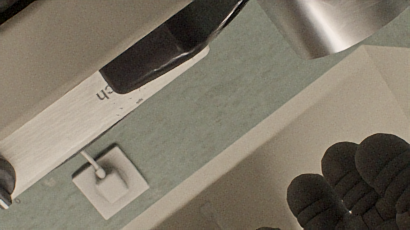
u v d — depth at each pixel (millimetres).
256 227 879
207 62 816
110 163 800
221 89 828
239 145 849
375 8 369
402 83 835
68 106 385
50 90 187
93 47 188
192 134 829
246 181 862
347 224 208
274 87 846
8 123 186
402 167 156
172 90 811
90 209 813
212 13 256
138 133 811
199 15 246
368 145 164
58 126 387
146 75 257
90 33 187
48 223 803
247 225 875
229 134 842
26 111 187
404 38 738
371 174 162
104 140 801
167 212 841
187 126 825
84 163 800
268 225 883
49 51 185
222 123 837
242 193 864
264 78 840
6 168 372
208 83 822
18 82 184
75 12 185
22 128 379
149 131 814
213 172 847
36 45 184
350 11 369
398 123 905
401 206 155
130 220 830
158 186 831
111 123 402
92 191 801
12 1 202
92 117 394
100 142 800
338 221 211
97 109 393
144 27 191
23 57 183
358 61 871
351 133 889
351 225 192
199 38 241
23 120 188
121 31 189
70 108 386
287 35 410
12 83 184
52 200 799
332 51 389
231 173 854
